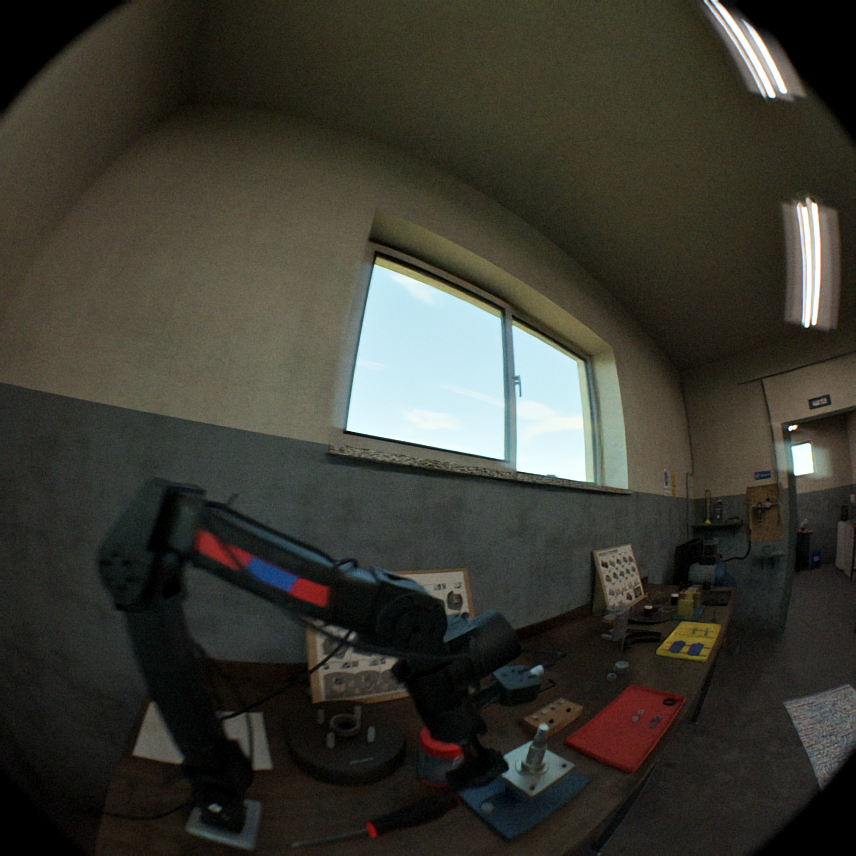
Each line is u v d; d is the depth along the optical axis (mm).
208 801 106
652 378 2023
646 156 757
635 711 379
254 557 205
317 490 688
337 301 784
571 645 813
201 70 360
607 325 1679
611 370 1641
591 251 1535
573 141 841
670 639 673
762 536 1585
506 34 372
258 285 677
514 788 219
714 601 874
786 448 1476
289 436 674
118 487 453
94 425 433
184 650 184
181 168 548
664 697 388
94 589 370
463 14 301
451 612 740
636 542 1454
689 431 2525
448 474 871
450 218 1094
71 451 391
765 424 1720
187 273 578
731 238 937
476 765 174
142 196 484
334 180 842
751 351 1851
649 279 1604
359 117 848
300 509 661
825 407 1039
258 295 675
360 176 903
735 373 2053
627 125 638
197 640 479
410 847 144
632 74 361
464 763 187
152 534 172
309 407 708
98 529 408
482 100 733
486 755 187
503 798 227
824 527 1991
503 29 349
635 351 1897
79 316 407
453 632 247
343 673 537
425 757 298
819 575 1565
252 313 663
